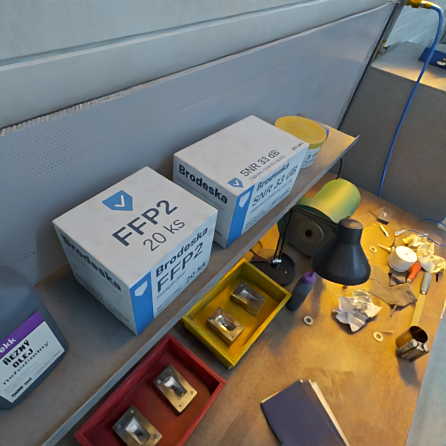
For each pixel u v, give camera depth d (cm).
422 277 116.0
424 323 102.4
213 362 86.0
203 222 37.0
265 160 48.4
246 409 78.9
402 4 108.1
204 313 95.5
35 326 28.5
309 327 96.7
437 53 134.1
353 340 95.3
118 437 71.6
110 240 33.6
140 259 32.3
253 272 101.7
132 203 37.9
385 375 89.0
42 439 31.0
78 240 33.1
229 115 61.1
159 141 48.7
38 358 31.4
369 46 115.4
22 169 32.0
